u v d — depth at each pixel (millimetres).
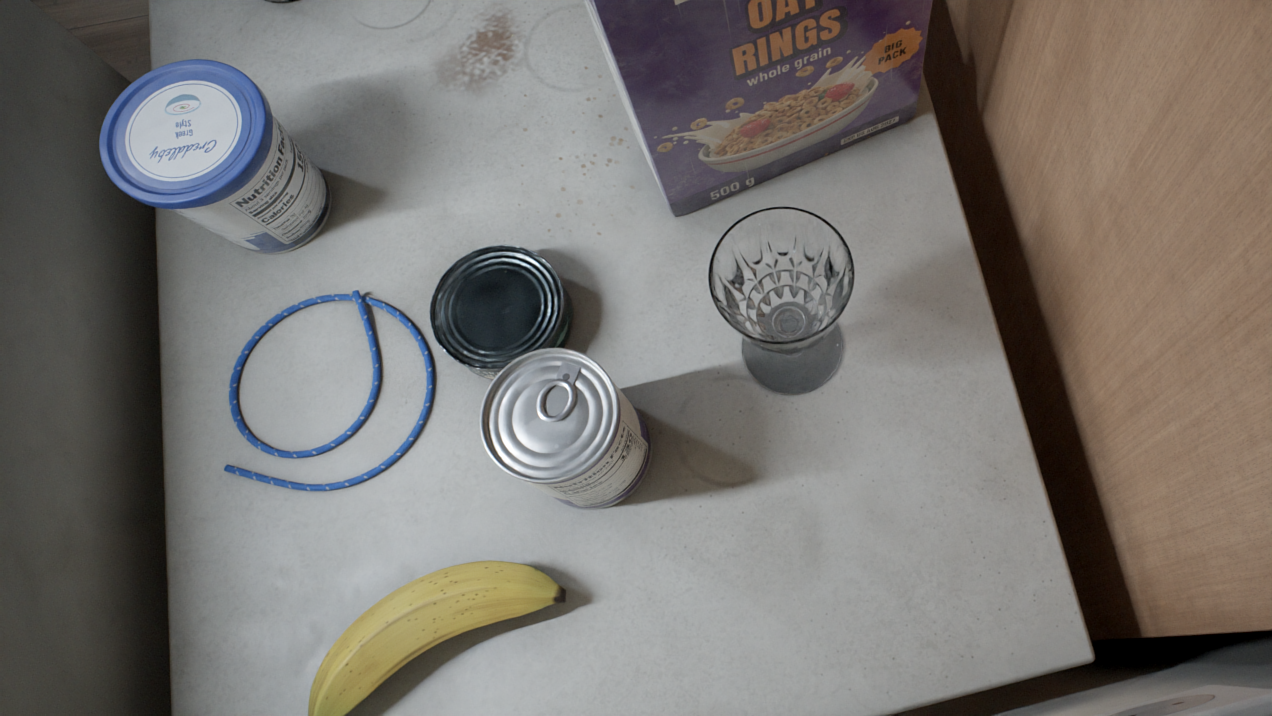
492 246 674
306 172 674
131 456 670
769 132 664
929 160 736
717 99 601
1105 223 581
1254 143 398
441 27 762
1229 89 408
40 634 560
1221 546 518
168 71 620
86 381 643
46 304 622
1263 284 416
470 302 665
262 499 652
